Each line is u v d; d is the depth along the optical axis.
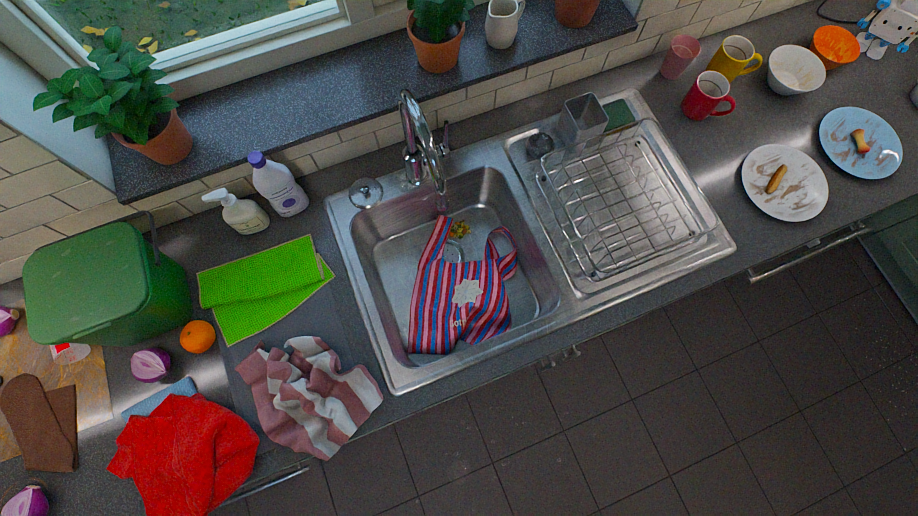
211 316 1.030
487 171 1.166
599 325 1.026
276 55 1.004
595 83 1.233
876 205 1.122
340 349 1.007
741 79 1.240
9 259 0.984
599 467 1.766
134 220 1.036
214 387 0.981
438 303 1.214
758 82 1.237
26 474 0.924
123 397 0.974
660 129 1.090
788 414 1.827
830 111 1.209
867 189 1.136
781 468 1.764
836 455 1.778
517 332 1.019
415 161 1.035
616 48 1.170
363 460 1.771
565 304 1.039
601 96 1.220
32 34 0.766
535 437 1.800
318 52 1.041
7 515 0.852
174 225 1.100
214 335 0.993
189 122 0.993
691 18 1.183
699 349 1.909
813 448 1.786
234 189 1.080
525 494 1.735
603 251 1.086
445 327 1.177
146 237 1.090
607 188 1.136
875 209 1.119
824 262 2.032
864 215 1.114
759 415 1.826
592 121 1.153
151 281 0.870
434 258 1.260
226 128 0.989
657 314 1.956
